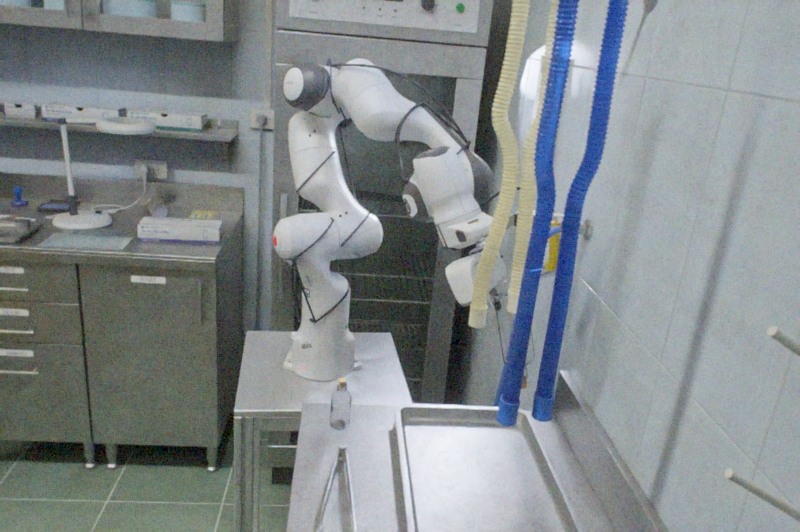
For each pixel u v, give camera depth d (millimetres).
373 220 1494
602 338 1205
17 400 2286
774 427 727
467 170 1259
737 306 806
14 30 2403
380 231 1497
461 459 1210
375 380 1554
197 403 2336
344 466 1168
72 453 2537
